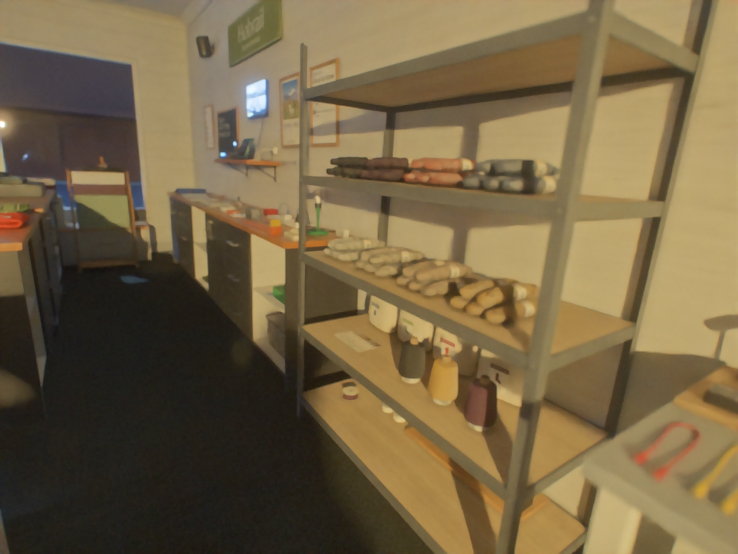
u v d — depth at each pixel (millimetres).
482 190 1214
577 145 813
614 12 774
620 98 1216
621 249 1257
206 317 3488
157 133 5494
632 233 1227
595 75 783
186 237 4387
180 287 4260
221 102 4449
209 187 5240
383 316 2001
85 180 4613
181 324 3313
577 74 799
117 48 5037
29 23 4548
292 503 1623
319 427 2104
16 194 3386
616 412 1273
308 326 2054
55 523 1479
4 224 2137
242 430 2047
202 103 5099
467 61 1135
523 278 1554
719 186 1048
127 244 5102
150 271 4794
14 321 1884
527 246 1525
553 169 1156
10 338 1891
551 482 1129
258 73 3502
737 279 1038
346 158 1686
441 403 1420
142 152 5474
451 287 1375
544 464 1156
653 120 1152
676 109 1106
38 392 2004
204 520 1525
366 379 1570
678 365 1164
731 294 1050
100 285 4184
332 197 2681
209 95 4805
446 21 1734
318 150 2771
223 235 3181
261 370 2649
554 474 1128
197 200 4138
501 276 1636
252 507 1594
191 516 1539
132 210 4726
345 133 2472
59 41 4723
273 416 2174
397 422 1947
